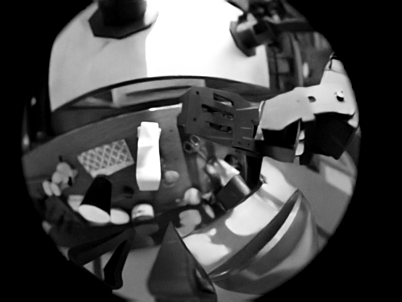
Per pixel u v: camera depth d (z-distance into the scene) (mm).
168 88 829
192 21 170
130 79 182
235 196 86
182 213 378
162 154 301
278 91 2212
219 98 839
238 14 193
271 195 394
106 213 138
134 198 301
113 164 235
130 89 638
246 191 79
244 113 94
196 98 80
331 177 247
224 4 155
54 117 426
